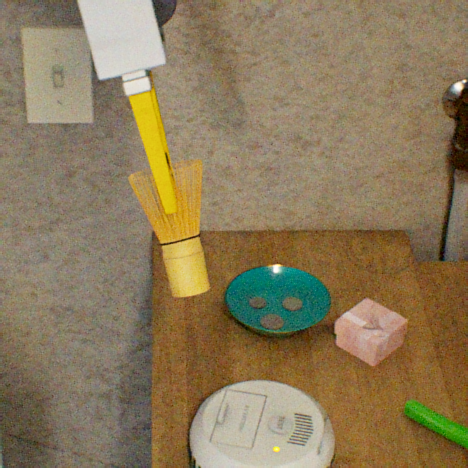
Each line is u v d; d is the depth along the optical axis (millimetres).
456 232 1454
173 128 1410
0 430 1652
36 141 1412
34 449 1679
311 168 1448
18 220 1471
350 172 1453
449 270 1441
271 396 1213
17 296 1534
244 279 1390
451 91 1393
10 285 1524
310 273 1394
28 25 1329
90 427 1662
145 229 1486
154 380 1285
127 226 1483
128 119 1401
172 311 1371
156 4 988
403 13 1343
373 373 1302
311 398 1216
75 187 1449
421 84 1392
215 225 1487
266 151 1432
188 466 1194
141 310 1555
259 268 1399
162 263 1438
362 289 1409
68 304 1545
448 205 1486
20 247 1493
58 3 1319
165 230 1046
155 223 1050
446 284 1420
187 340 1334
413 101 1404
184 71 1370
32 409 1639
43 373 1605
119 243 1496
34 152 1420
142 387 1626
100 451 1687
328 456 1171
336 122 1415
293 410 1199
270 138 1423
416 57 1373
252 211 1478
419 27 1353
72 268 1514
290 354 1321
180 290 1057
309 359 1316
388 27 1351
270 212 1480
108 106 1391
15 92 1376
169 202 1025
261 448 1159
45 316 1554
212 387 1279
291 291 1395
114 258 1508
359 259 1452
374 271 1436
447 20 1350
